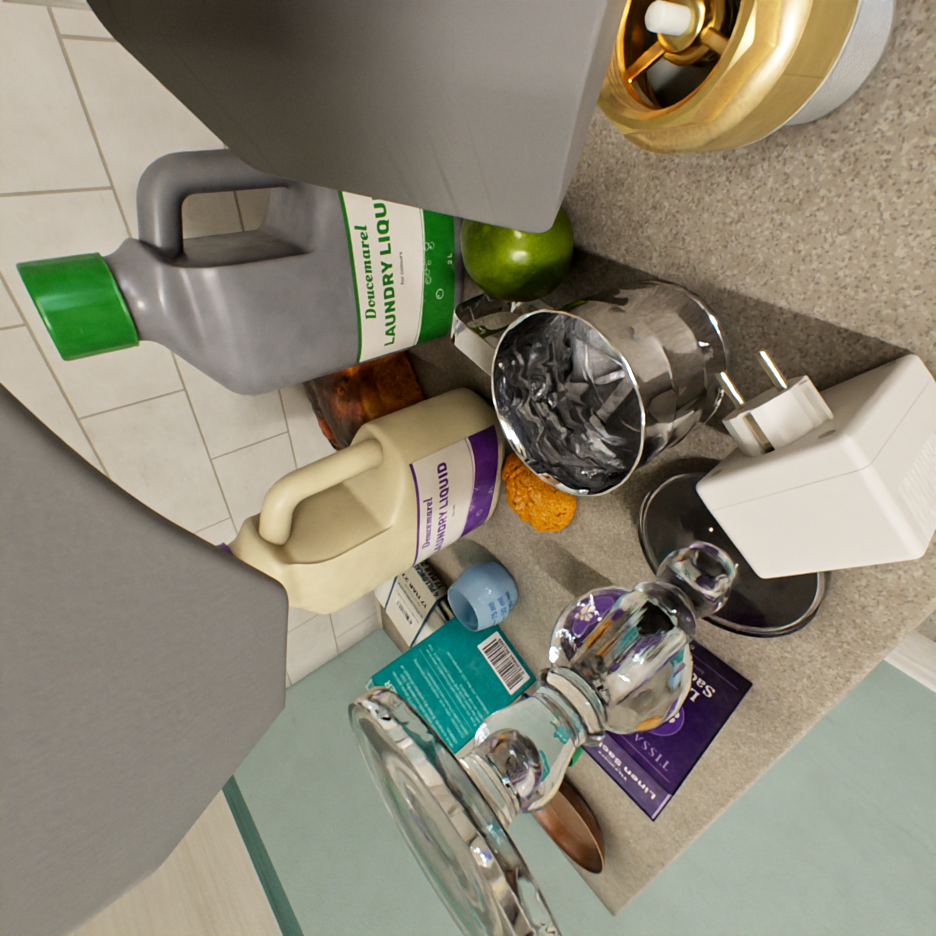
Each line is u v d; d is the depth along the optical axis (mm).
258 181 322
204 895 704
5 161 377
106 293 283
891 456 175
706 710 341
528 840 774
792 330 253
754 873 755
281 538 382
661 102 179
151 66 75
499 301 359
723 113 153
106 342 294
